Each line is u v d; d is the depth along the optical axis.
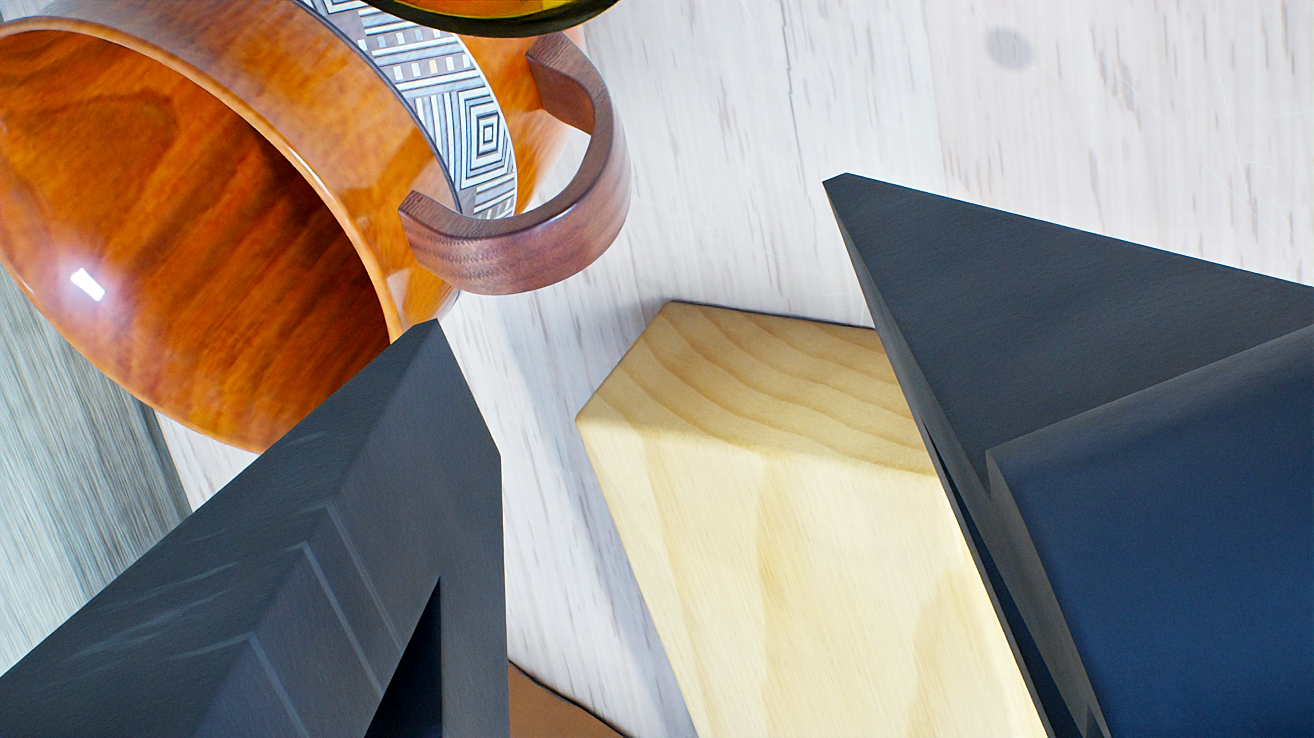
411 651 0.157
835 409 0.455
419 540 0.157
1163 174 0.415
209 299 0.458
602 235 0.399
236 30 0.398
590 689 0.589
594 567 0.559
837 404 0.456
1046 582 0.098
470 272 0.398
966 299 0.138
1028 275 0.138
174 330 0.454
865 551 0.455
